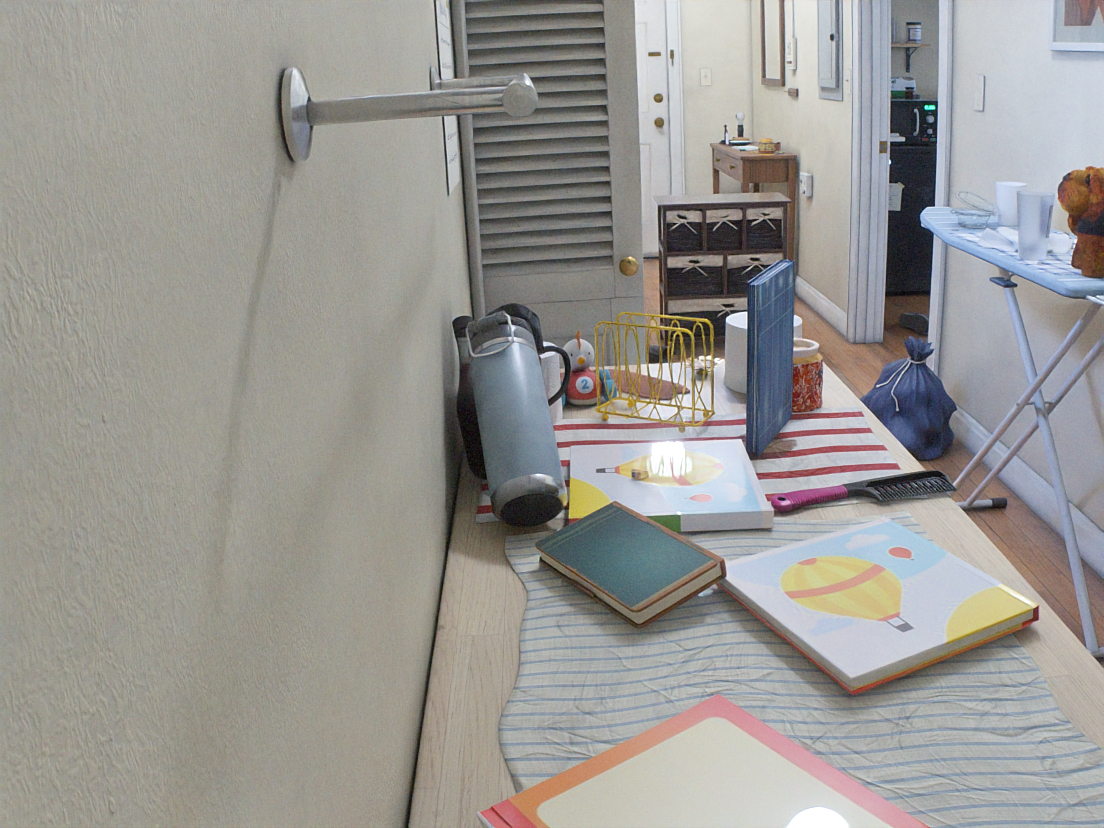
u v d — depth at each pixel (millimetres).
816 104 4959
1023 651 781
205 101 326
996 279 2211
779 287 1213
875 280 4529
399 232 806
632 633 860
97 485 234
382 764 593
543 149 1658
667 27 6224
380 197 714
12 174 196
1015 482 2987
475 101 441
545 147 1660
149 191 275
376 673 597
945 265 3494
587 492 1097
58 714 204
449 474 1131
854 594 852
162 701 264
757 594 865
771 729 688
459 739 735
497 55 1604
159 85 283
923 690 748
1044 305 2763
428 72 1108
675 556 910
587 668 814
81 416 227
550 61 1626
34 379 204
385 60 761
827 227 4962
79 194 229
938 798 631
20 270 199
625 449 1211
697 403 1417
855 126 4319
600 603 902
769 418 1236
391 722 637
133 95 263
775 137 5885
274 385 406
